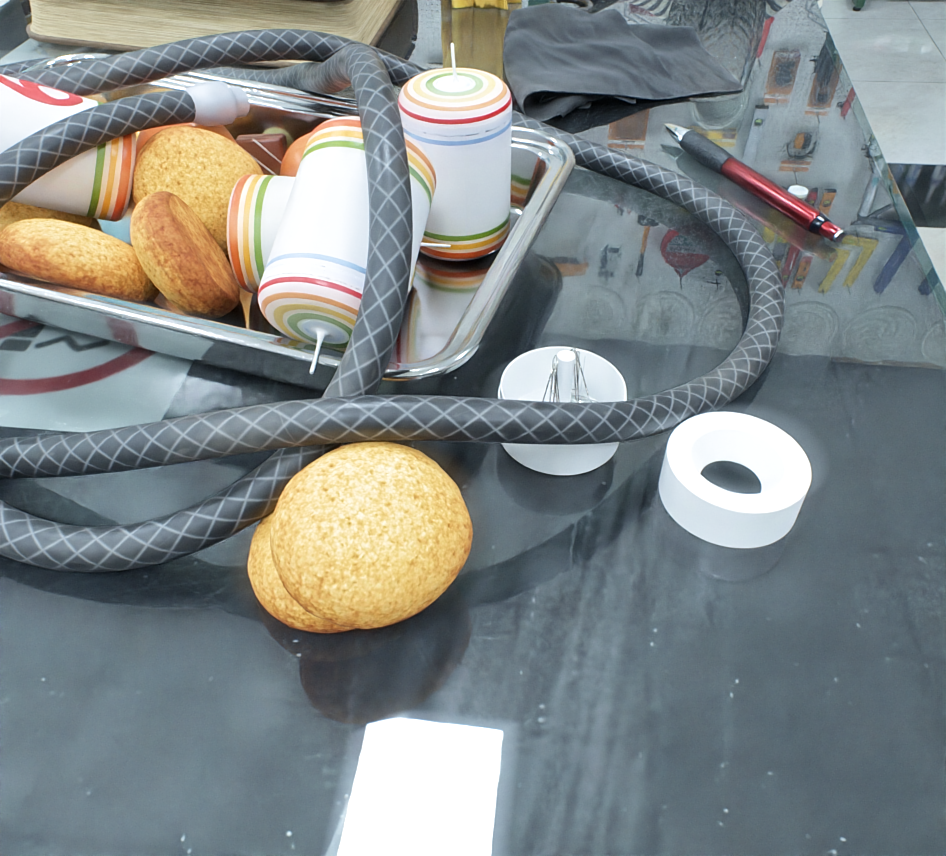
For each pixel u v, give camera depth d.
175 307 0.394
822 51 0.646
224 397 0.366
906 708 0.268
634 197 0.494
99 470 0.285
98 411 0.358
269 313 0.311
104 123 0.378
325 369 0.335
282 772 0.251
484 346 0.394
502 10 0.710
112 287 0.356
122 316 0.330
